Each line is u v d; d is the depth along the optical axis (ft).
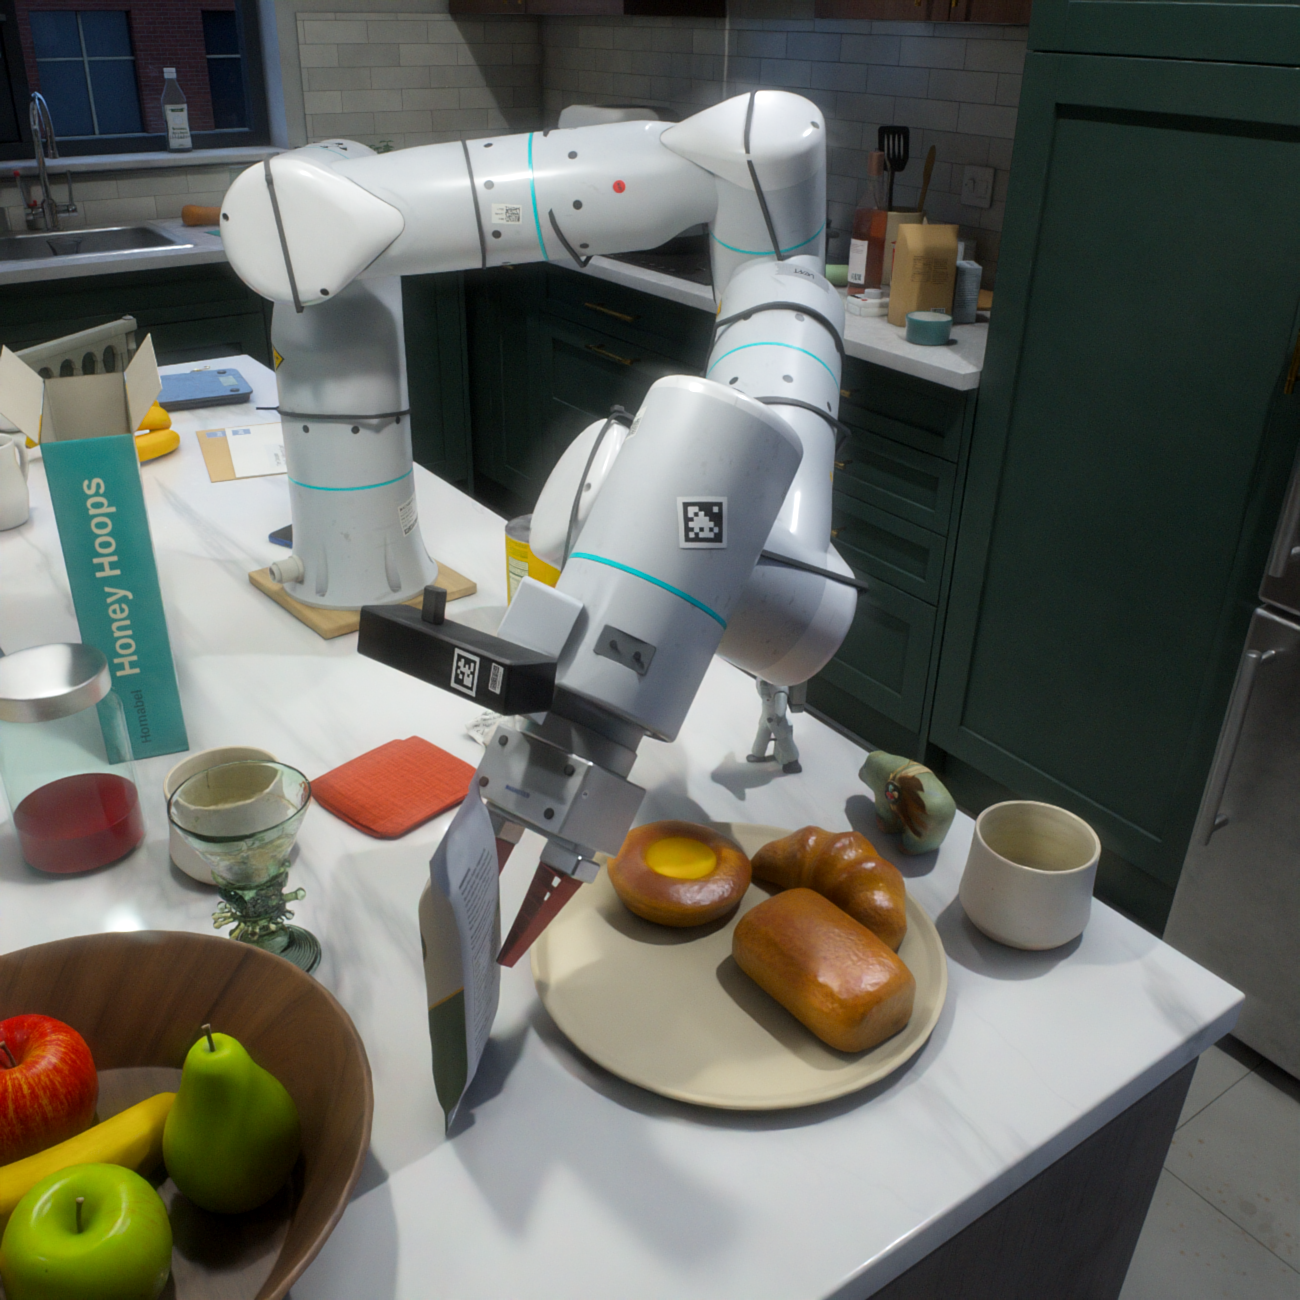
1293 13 5.045
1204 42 5.392
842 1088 2.210
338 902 2.719
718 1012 2.392
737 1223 2.009
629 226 3.276
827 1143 2.157
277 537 4.513
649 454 2.180
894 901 2.557
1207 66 5.410
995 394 6.895
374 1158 2.110
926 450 7.442
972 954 2.604
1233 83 5.335
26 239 10.599
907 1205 2.044
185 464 5.295
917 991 2.452
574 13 10.566
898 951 2.557
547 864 2.139
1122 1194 2.547
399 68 12.255
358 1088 1.957
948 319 7.539
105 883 2.758
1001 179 8.688
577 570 2.182
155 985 2.250
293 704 3.487
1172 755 6.557
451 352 11.784
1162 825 6.727
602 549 2.160
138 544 2.966
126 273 9.811
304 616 3.916
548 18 12.796
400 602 4.002
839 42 9.596
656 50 11.477
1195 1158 5.712
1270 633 5.501
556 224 3.257
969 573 7.409
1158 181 5.780
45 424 3.025
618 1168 2.103
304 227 3.238
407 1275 1.912
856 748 3.332
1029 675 7.254
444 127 12.770
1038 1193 2.250
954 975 2.545
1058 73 6.037
